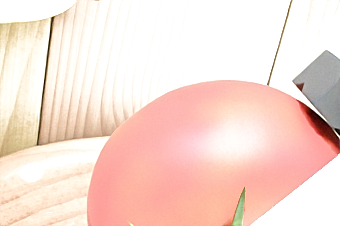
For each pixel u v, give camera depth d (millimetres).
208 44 294
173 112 90
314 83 89
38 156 276
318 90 86
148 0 277
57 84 287
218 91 92
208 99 90
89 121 300
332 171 51
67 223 287
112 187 89
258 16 293
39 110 292
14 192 273
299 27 300
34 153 278
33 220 282
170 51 292
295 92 319
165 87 301
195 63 298
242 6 288
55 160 273
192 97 92
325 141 89
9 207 276
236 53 300
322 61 93
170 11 282
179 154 83
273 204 82
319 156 85
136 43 286
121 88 296
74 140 285
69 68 285
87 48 282
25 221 282
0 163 277
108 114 301
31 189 274
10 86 283
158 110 93
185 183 82
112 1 273
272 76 311
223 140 83
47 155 276
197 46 294
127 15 278
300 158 83
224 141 82
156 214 85
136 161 87
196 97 91
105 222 91
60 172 273
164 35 287
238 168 81
